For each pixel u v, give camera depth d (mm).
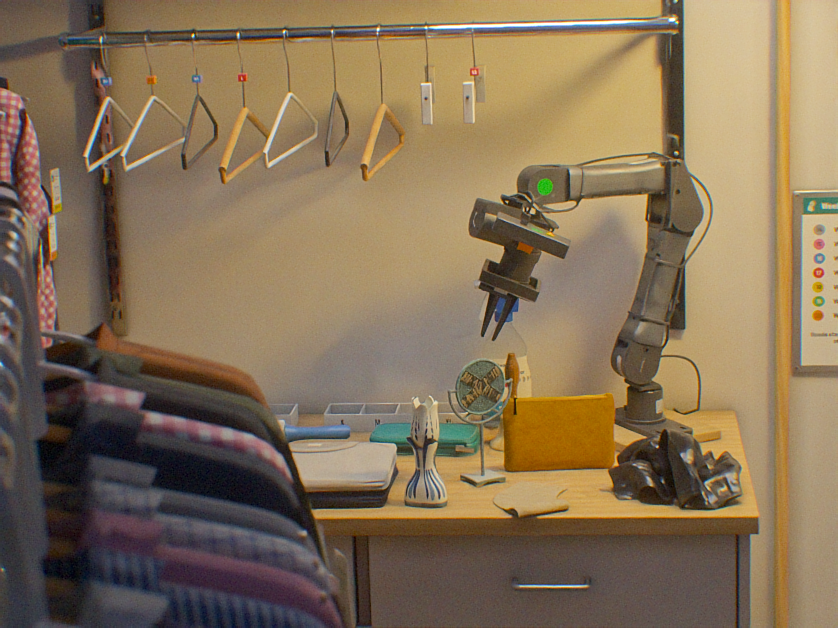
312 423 3479
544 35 3101
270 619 1218
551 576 2974
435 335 3496
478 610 2997
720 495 2949
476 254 3458
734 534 2901
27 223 3151
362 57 3403
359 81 3412
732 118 3366
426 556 2986
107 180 3476
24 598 955
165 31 3159
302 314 3511
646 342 3266
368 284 3488
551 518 2921
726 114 3365
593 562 2963
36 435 1507
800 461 3483
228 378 1816
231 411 1689
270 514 1422
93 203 3503
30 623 959
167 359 1805
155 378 1748
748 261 3416
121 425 1554
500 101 3397
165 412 1669
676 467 2937
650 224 3281
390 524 2947
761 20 3326
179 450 1567
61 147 3486
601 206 3419
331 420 3413
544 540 2963
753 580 3538
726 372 3461
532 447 3135
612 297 3452
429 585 2995
